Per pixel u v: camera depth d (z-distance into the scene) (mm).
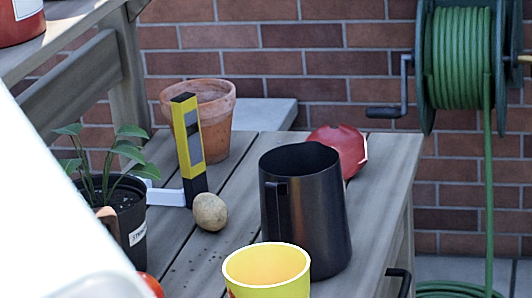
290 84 2605
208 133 1388
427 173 2607
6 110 258
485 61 2075
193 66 2658
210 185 1360
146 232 1252
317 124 2633
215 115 1374
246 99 2639
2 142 247
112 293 223
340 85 2568
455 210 2631
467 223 2638
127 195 1153
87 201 1149
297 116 2639
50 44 931
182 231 1245
